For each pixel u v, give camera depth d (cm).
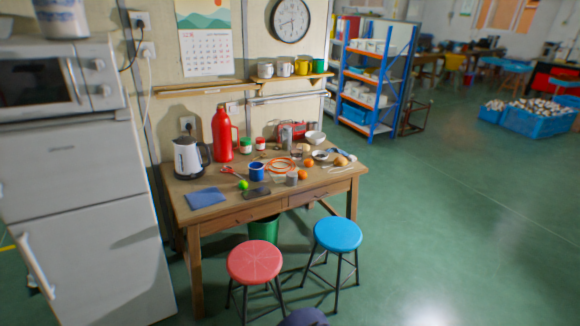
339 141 400.0
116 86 116.9
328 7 197.8
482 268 216.6
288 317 136.3
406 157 366.8
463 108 550.3
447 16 891.3
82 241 126.5
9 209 108.1
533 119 430.7
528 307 189.9
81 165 113.5
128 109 121.4
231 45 177.5
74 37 110.3
